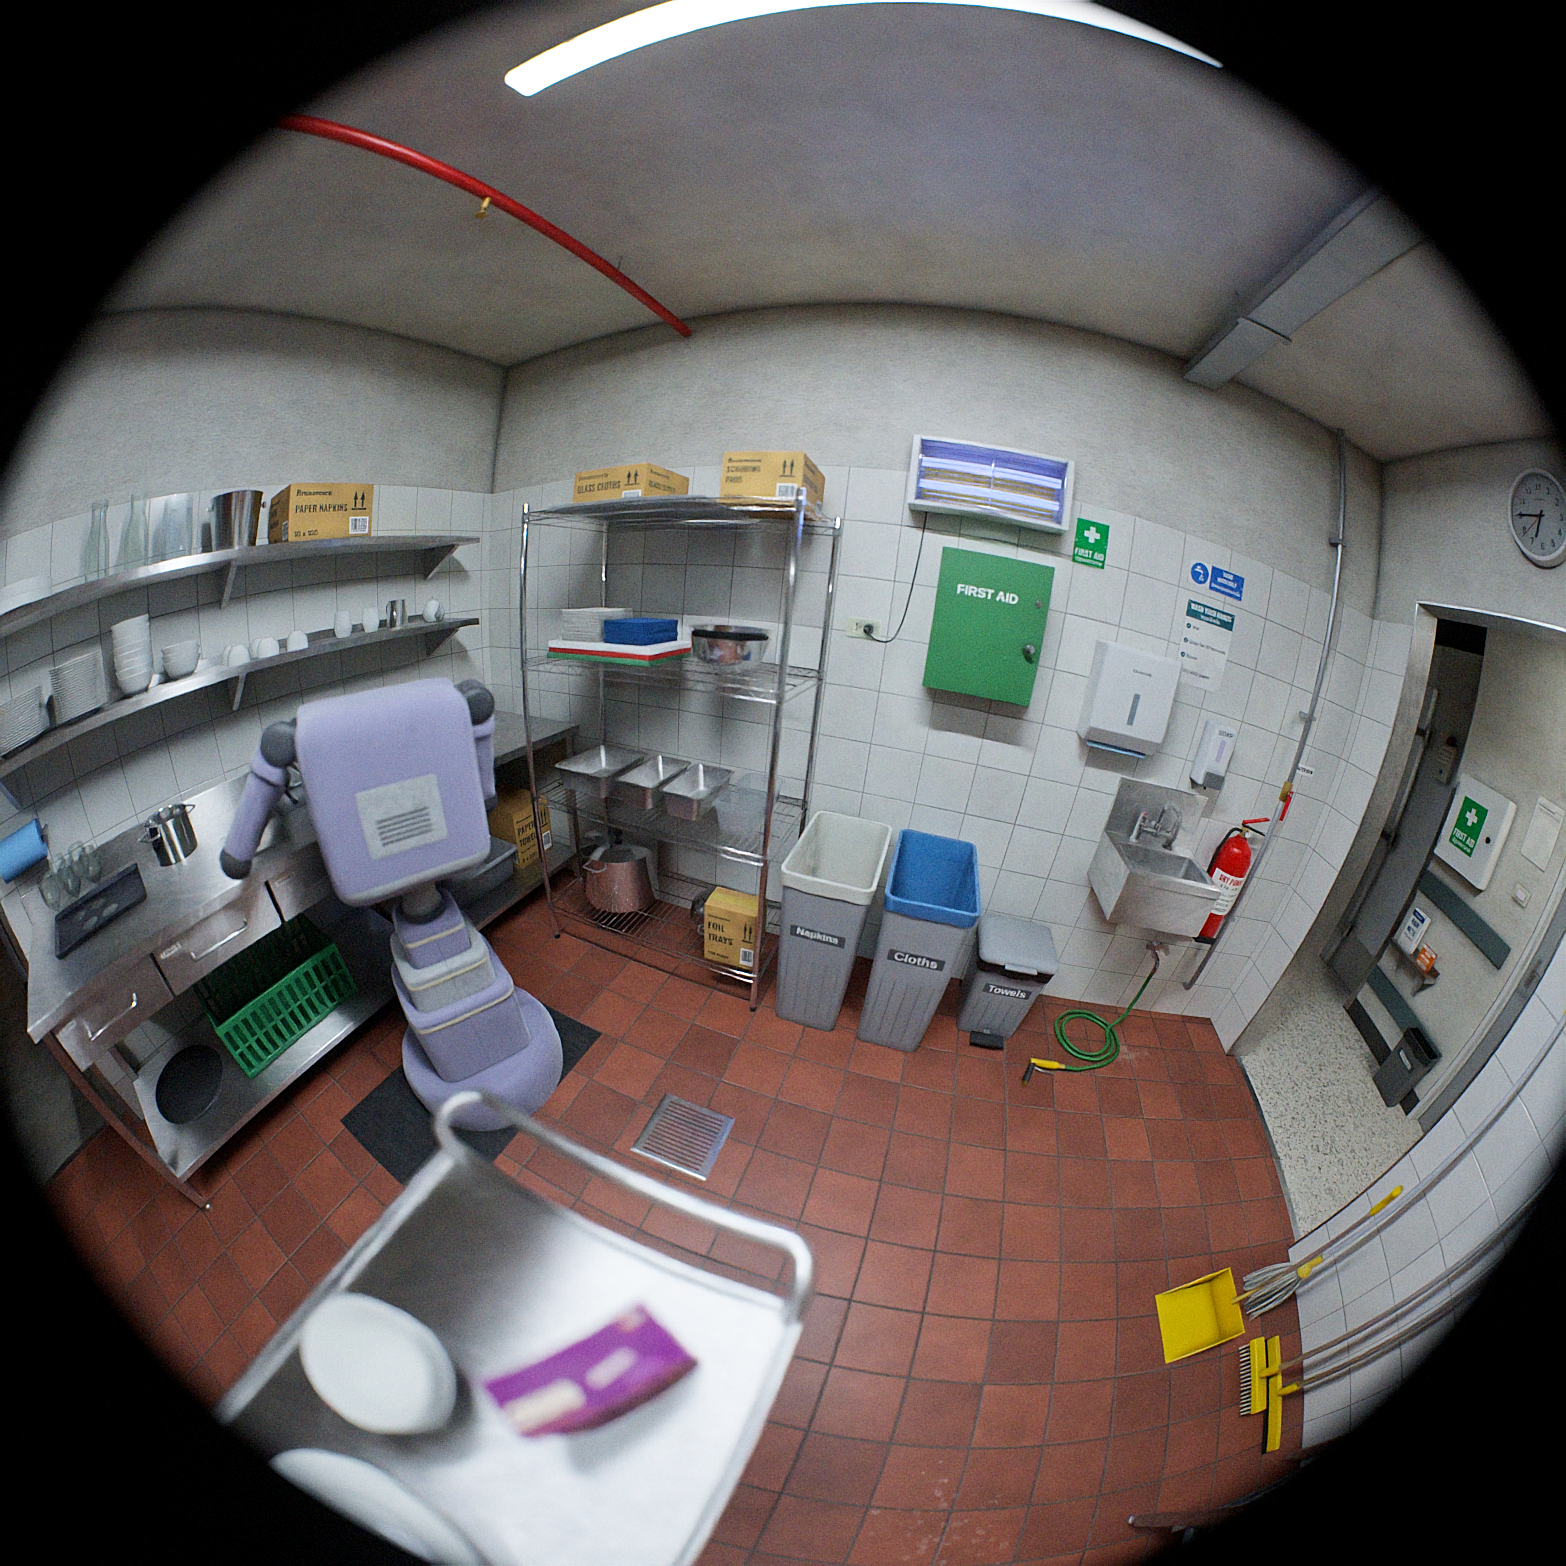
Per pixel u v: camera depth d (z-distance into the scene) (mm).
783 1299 833
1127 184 310
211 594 792
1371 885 1741
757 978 1746
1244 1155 1031
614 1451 158
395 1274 266
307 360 719
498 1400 119
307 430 889
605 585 1871
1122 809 1589
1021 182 441
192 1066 659
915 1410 518
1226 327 596
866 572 1596
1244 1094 1294
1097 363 1053
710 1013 1788
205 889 678
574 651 1586
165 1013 679
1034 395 1182
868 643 1687
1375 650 963
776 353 1356
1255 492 1021
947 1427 457
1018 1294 801
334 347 786
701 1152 1238
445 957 1090
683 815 1702
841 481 1497
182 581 662
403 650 1706
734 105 304
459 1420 130
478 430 1641
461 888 1772
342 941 1458
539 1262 356
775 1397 567
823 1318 784
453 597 1889
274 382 650
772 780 1431
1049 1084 1517
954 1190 1150
